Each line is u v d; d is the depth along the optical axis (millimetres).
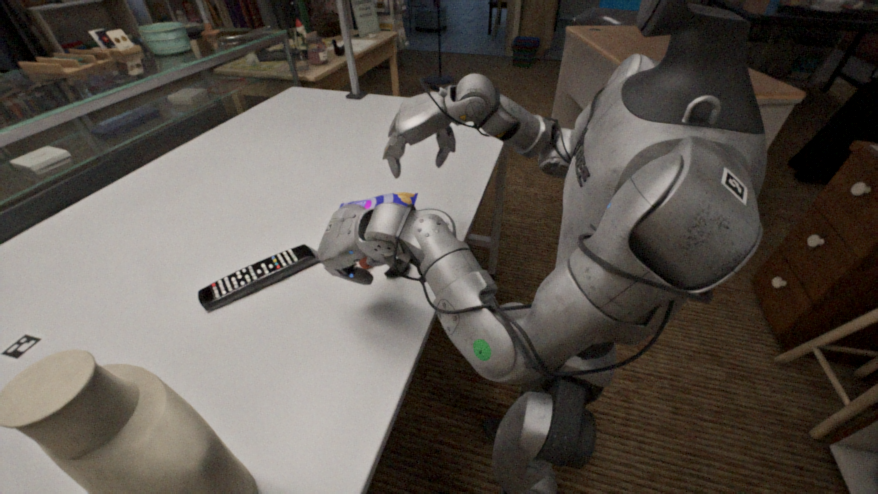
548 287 283
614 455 1118
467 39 5469
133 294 586
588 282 252
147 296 583
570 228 358
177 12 4005
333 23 2212
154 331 531
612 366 299
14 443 411
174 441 240
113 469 227
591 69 2242
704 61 270
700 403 1240
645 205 216
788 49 3860
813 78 3776
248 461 400
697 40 265
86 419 221
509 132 578
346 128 1080
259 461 400
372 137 1032
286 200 792
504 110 526
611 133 305
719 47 263
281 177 866
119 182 854
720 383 1294
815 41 3693
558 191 2257
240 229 715
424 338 527
